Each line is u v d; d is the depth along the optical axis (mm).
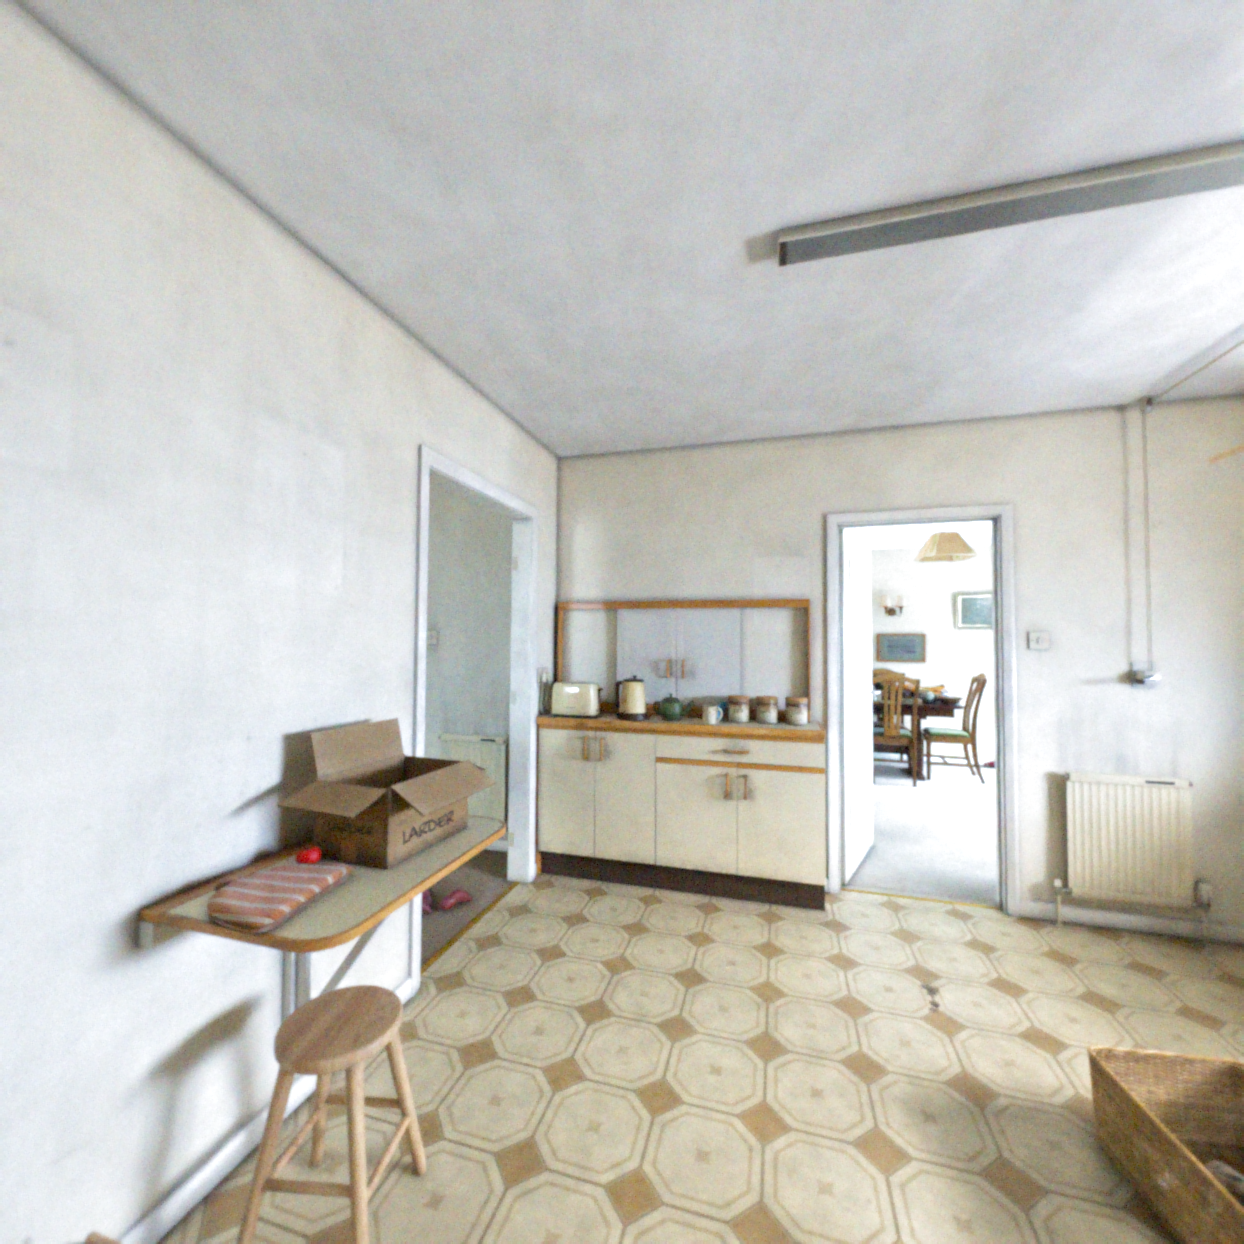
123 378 1172
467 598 3638
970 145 1281
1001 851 2781
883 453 2961
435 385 2242
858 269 1708
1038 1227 1266
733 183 1391
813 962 2309
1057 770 2693
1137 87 1145
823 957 2346
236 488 1416
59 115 1068
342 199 1451
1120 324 1992
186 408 1297
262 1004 1483
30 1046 1023
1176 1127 1469
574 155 1314
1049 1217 1288
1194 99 1169
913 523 2948
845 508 3005
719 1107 1586
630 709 3014
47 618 1049
